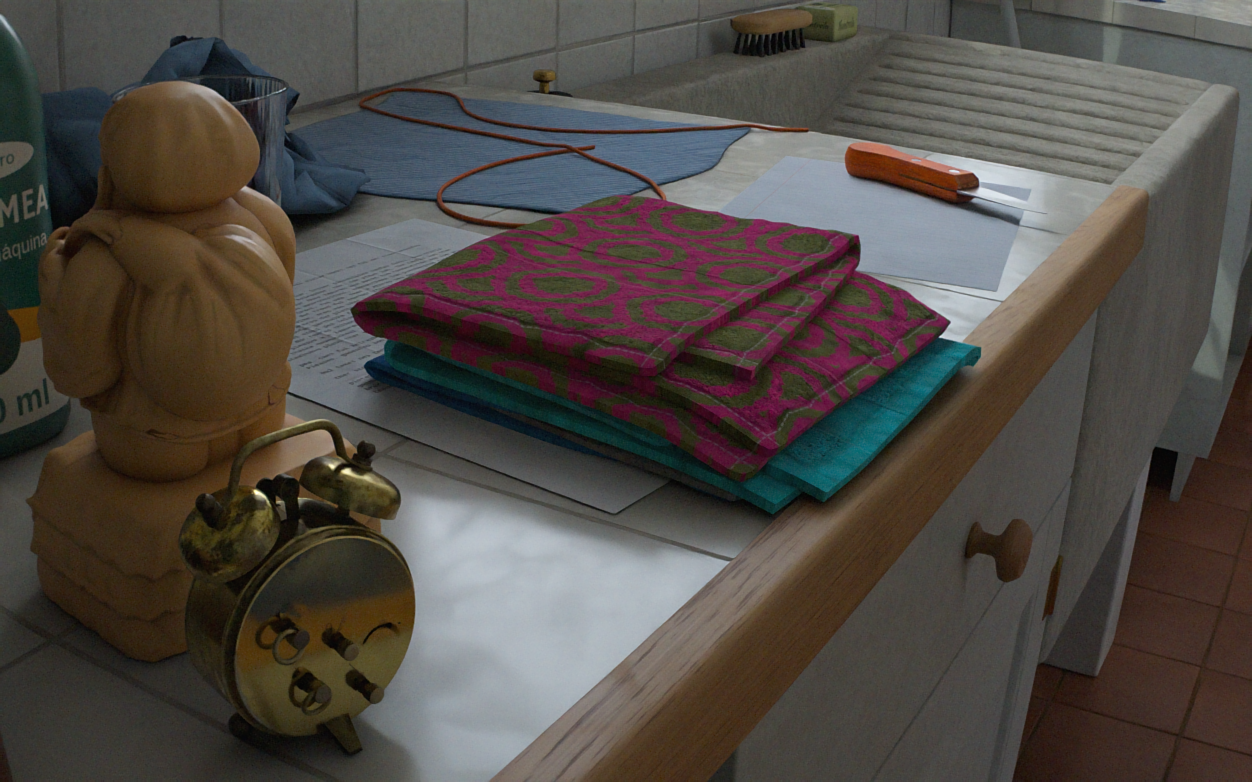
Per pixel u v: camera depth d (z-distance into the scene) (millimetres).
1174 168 1200
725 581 414
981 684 896
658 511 459
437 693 359
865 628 588
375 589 333
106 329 349
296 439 403
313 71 1058
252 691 314
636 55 1487
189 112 348
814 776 575
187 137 345
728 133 998
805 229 609
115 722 338
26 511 440
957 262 728
